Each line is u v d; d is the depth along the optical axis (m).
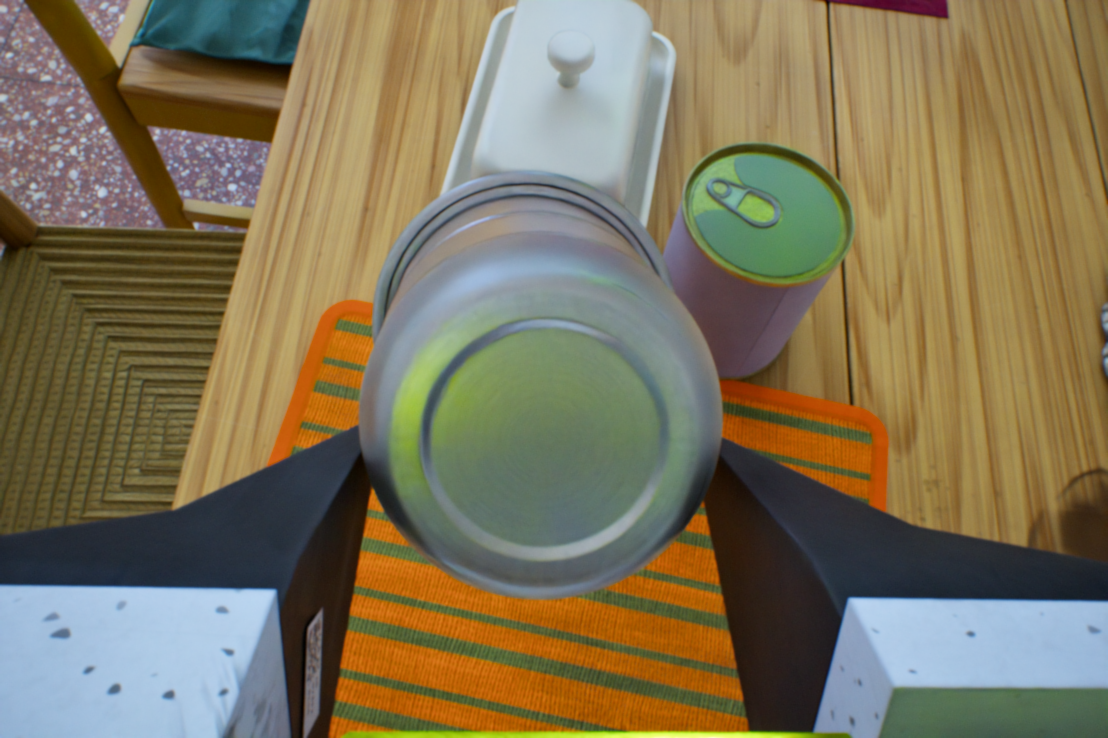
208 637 0.073
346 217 0.458
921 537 0.100
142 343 0.740
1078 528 0.416
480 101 0.484
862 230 0.478
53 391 0.717
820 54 0.529
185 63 0.859
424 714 0.359
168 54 0.862
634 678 0.371
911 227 0.481
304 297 0.437
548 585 0.116
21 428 0.699
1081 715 0.075
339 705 0.358
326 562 0.101
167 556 0.086
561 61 0.415
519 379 0.112
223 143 1.367
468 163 0.469
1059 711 0.075
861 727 0.079
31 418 0.707
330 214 0.458
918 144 0.506
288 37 0.848
